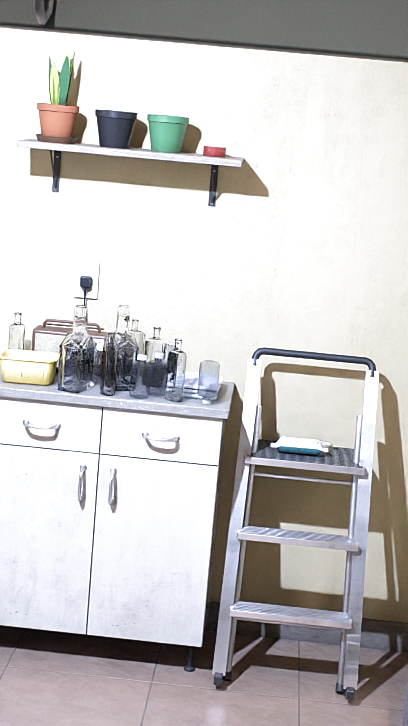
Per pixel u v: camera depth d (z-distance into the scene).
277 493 4.315
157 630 4.030
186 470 3.923
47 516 3.983
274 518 4.333
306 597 4.379
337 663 4.245
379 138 4.067
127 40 4.063
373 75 4.031
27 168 4.163
